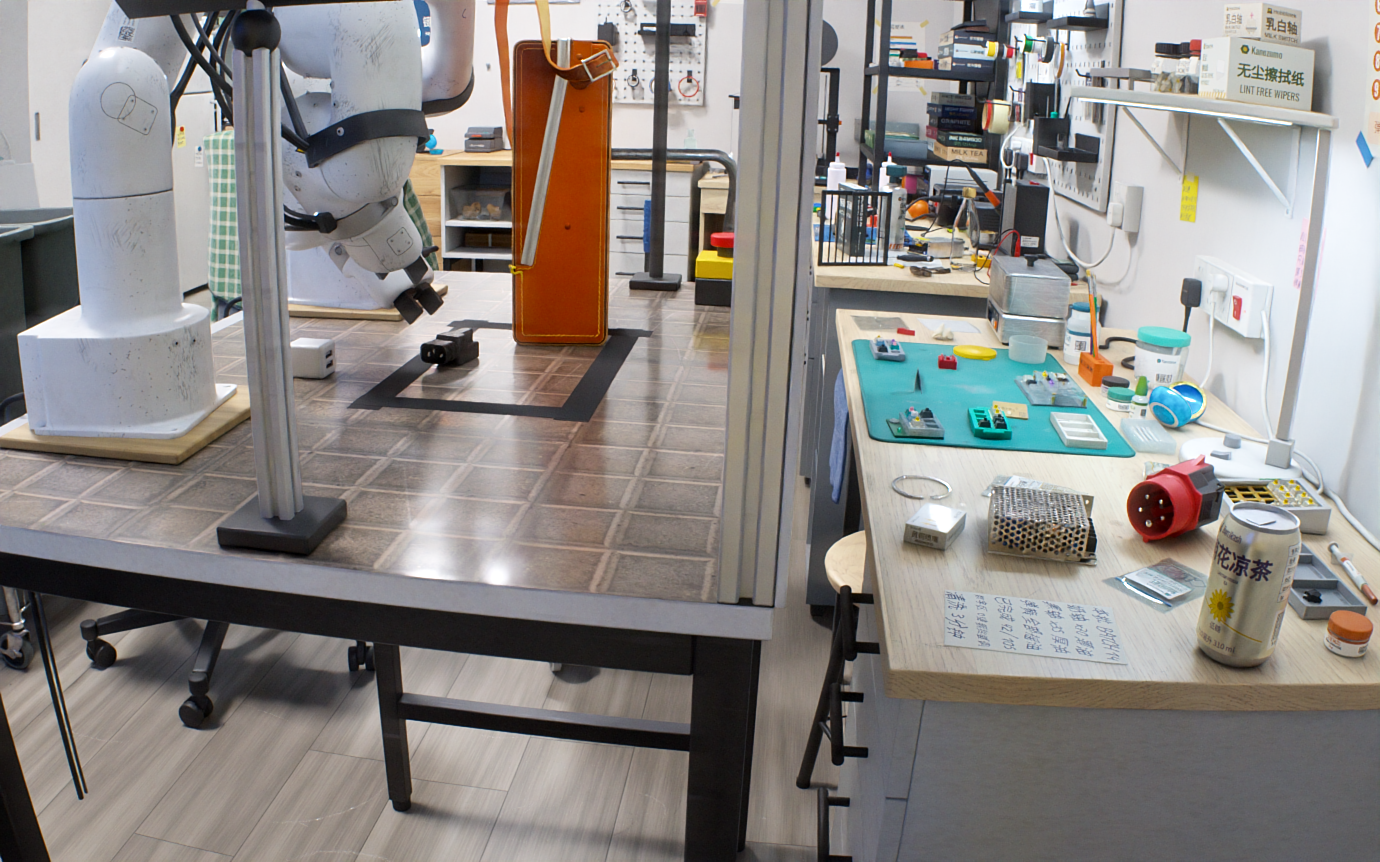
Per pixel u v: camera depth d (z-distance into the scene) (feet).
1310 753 2.461
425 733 6.288
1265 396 4.219
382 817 5.509
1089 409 4.513
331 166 2.515
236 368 3.178
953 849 2.666
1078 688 2.439
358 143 2.458
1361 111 3.437
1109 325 6.820
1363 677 2.374
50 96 13.755
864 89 12.901
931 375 4.953
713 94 15.100
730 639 1.898
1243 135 4.619
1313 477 3.701
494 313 3.956
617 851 5.349
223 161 7.130
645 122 15.342
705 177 14.184
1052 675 2.452
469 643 1.971
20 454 2.408
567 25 15.044
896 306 7.091
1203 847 2.582
